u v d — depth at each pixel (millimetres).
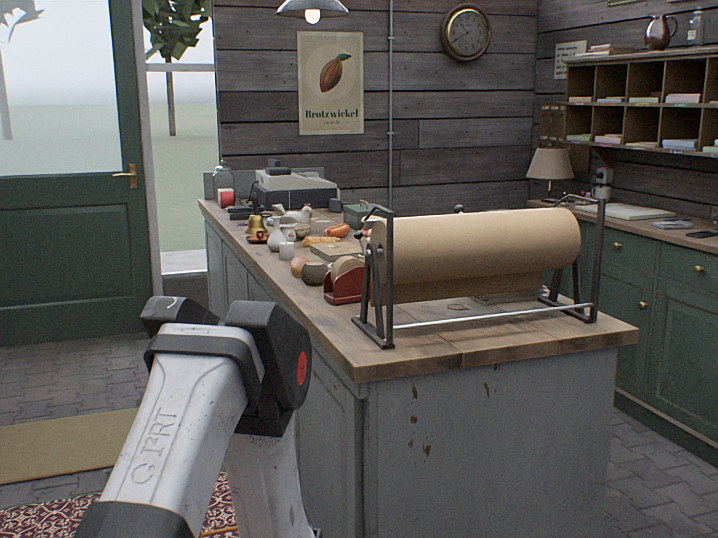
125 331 4537
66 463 2941
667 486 2753
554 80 4383
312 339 1869
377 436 1585
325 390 1836
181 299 487
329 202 3503
